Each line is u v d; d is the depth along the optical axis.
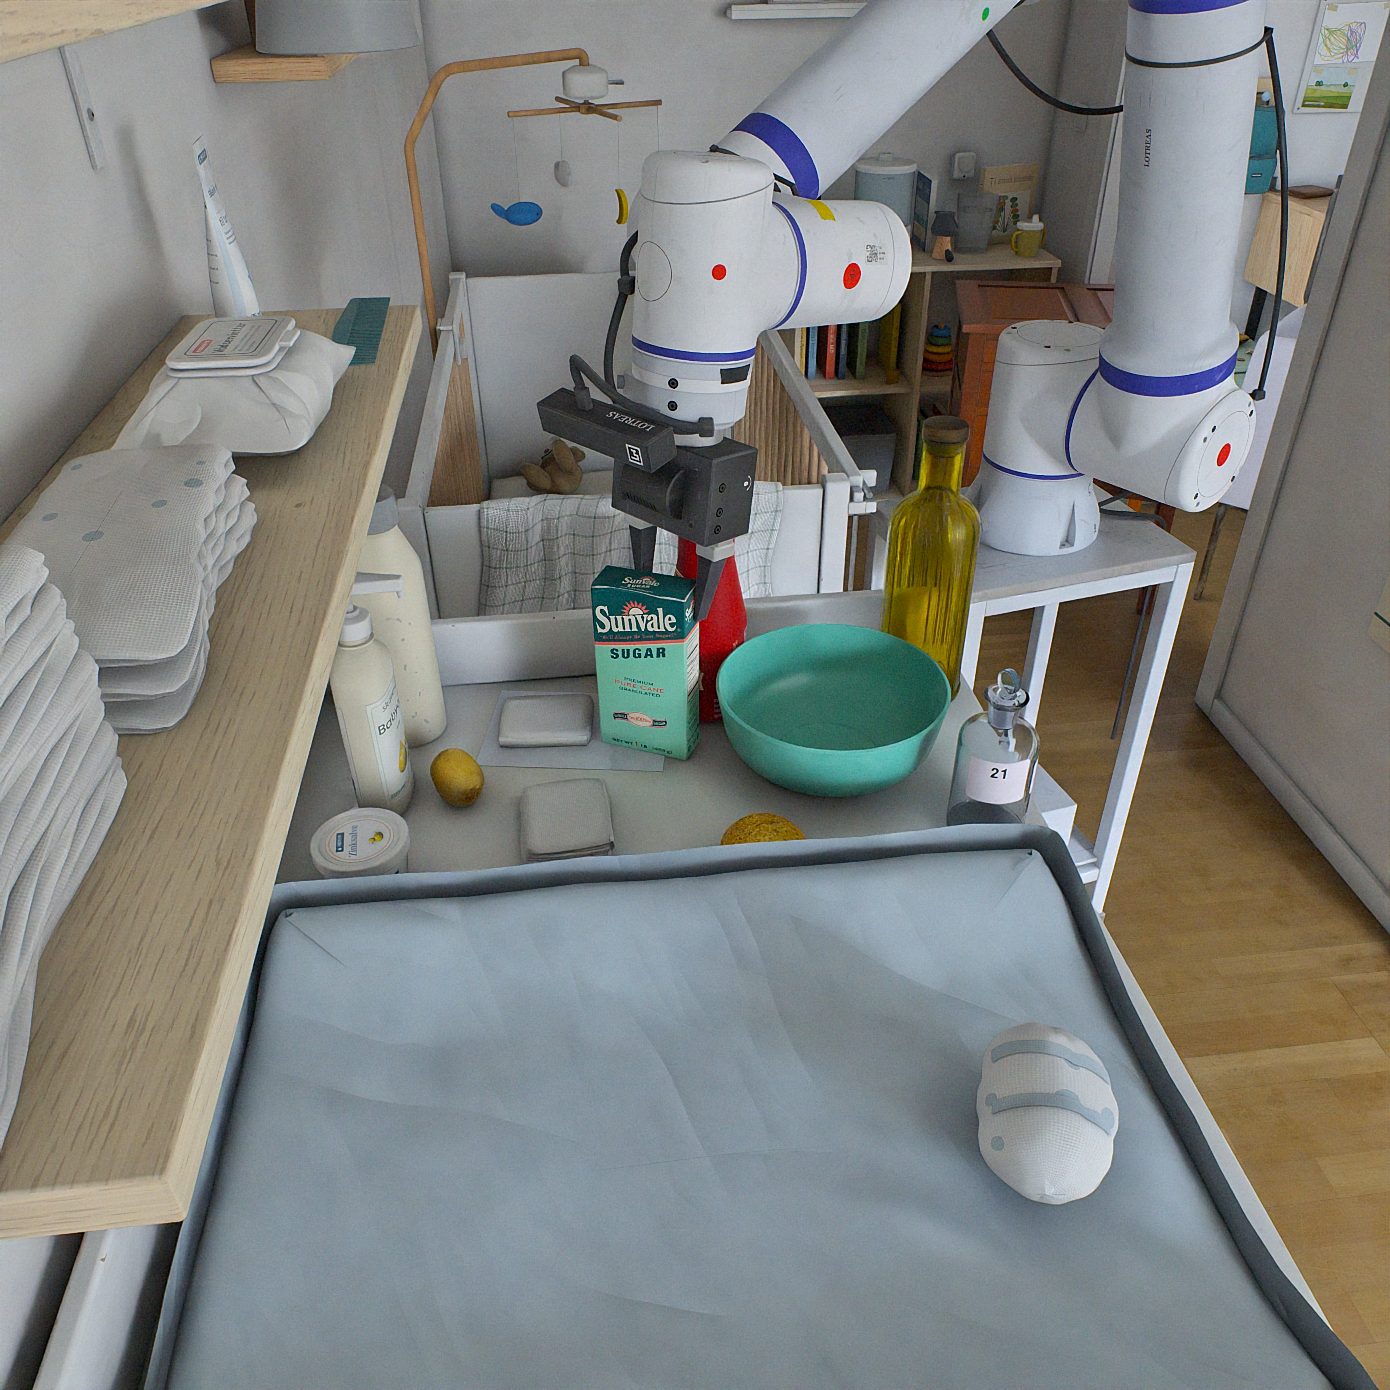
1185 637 2.966
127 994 0.341
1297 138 3.387
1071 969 0.822
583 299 2.631
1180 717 2.673
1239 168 1.203
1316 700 2.286
